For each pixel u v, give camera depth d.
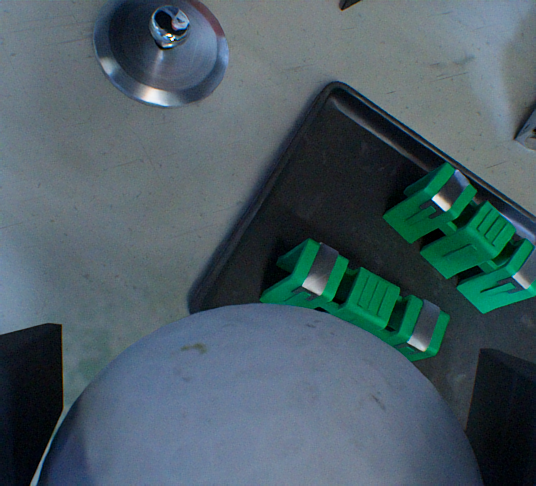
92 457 0.060
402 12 0.437
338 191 0.389
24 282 0.330
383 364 0.065
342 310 0.332
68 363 0.328
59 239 0.340
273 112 0.393
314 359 0.062
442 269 0.394
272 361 0.061
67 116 0.356
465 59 0.444
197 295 0.338
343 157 0.395
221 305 0.353
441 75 0.435
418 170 0.408
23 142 0.346
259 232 0.368
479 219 0.361
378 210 0.394
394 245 0.391
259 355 0.062
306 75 0.405
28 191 0.341
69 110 0.357
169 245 0.356
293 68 0.403
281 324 0.066
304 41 0.410
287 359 0.061
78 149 0.353
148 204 0.358
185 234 0.360
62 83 0.359
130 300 0.343
